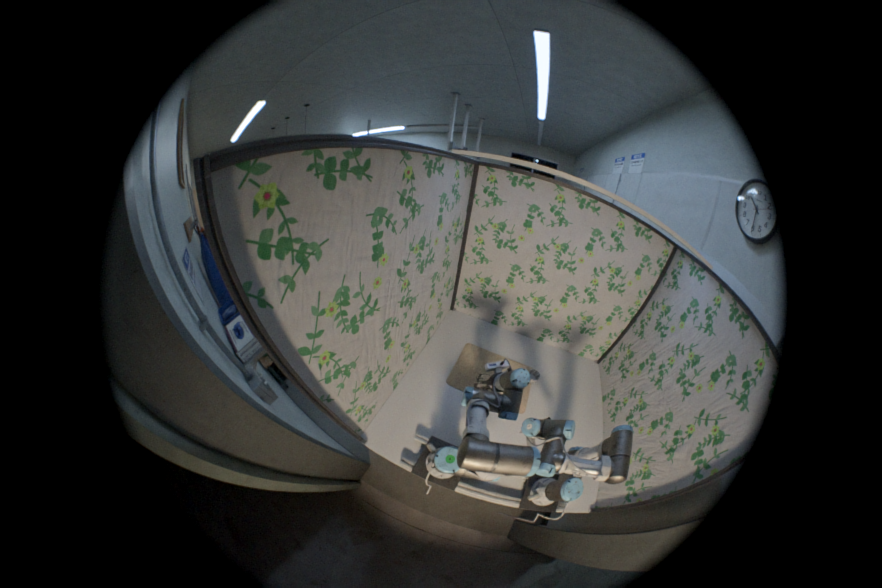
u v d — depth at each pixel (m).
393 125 4.537
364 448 1.212
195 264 0.454
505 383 0.548
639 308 0.739
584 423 0.710
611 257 0.719
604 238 0.696
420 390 0.857
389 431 0.677
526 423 0.483
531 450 0.301
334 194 0.259
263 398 0.409
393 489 0.974
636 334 0.725
